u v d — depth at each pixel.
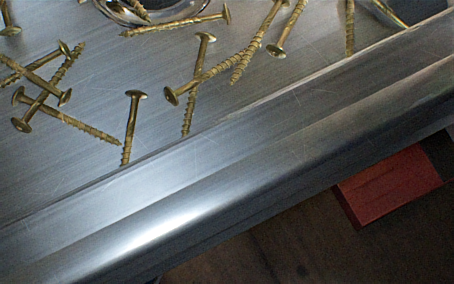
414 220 1.191
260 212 0.378
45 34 0.468
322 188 0.411
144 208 0.313
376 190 1.200
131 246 0.306
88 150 0.446
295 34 0.476
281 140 0.325
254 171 0.319
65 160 0.444
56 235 0.308
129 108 0.456
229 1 0.482
